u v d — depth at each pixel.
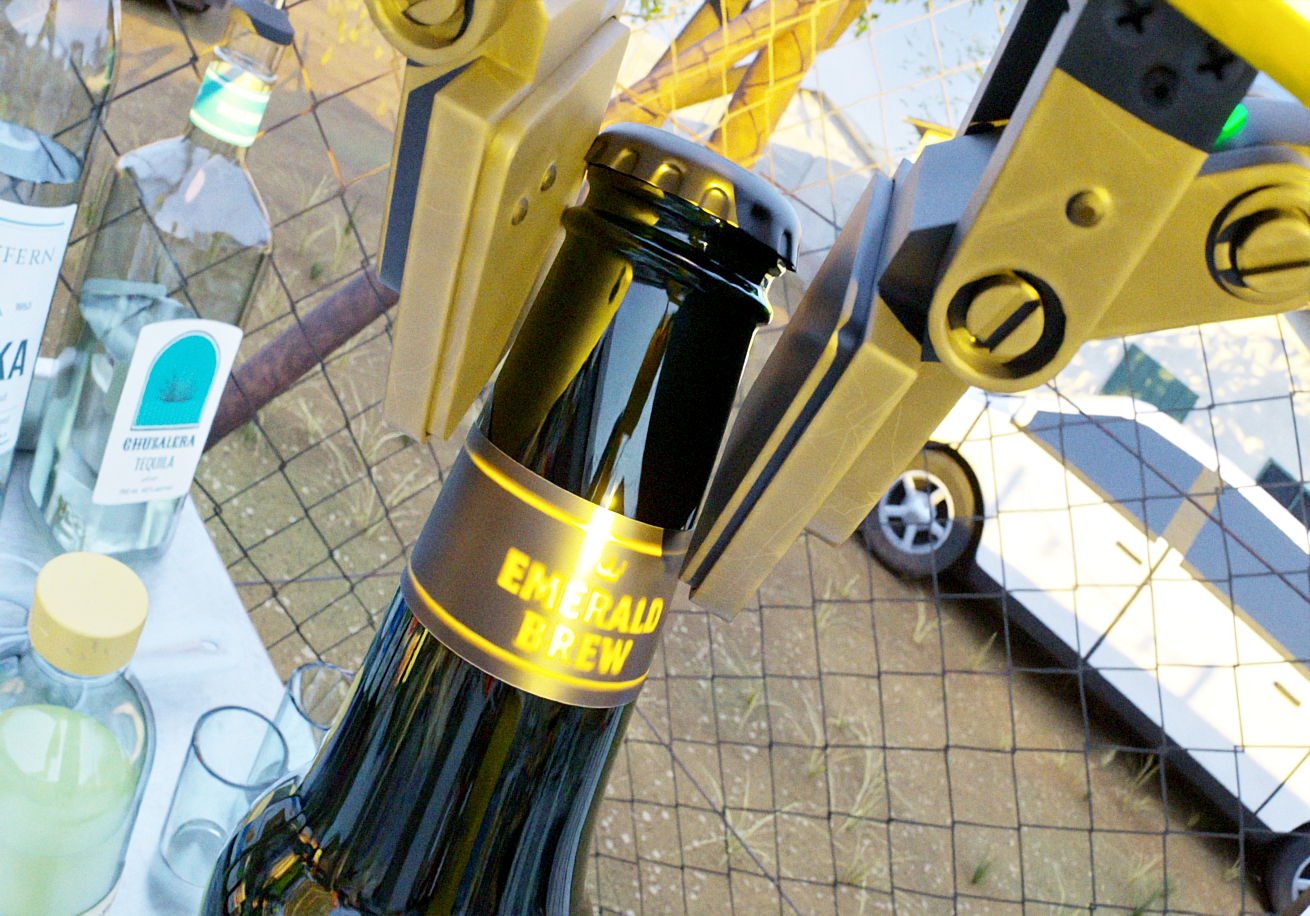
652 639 0.103
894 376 0.068
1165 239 0.061
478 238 0.075
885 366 0.068
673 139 0.091
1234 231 0.058
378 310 0.732
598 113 0.093
